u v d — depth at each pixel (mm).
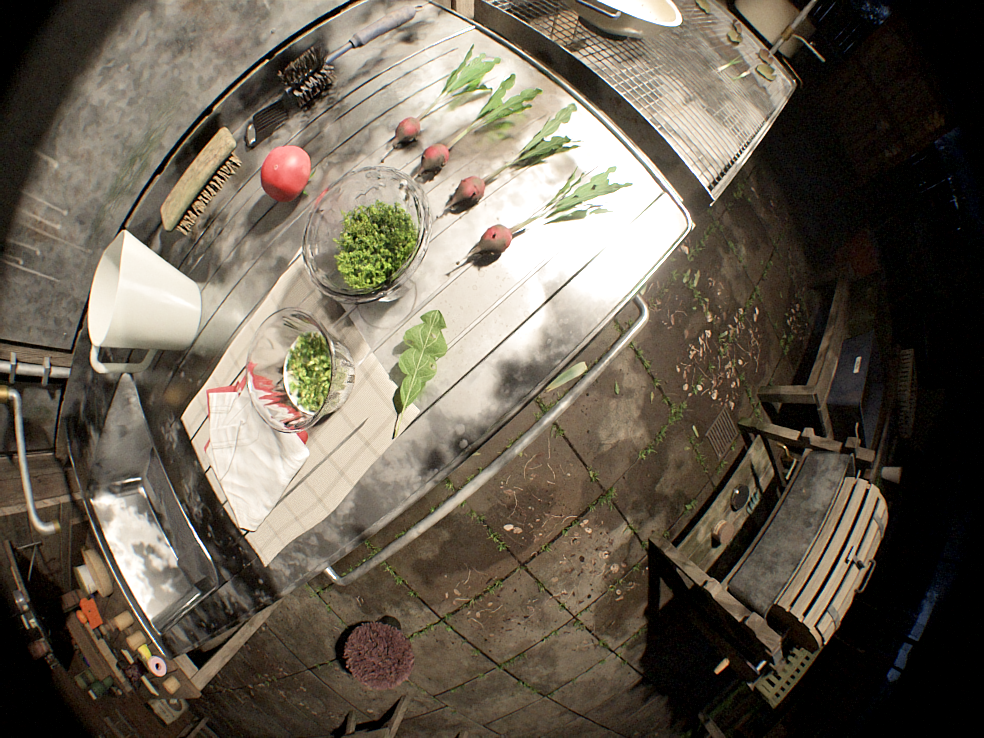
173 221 271
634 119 358
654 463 1136
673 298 1207
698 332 1194
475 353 297
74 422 261
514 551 1103
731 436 1143
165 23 101
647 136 361
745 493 929
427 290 302
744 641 532
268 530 273
